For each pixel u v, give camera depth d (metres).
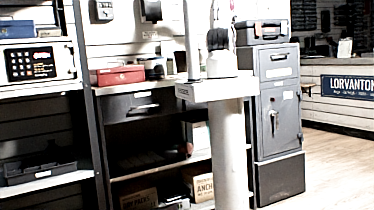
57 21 1.919
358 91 3.475
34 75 1.456
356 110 3.537
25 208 1.951
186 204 2.005
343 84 3.616
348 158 2.988
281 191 2.263
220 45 1.555
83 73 1.562
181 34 2.292
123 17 2.073
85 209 2.092
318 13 6.391
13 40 1.412
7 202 1.901
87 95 1.582
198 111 2.399
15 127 1.878
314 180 2.574
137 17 2.115
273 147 2.201
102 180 1.661
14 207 1.921
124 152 2.155
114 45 2.086
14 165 1.716
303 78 4.097
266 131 2.158
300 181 2.338
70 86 1.545
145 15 2.041
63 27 1.913
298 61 2.222
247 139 2.131
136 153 2.045
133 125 2.181
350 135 3.652
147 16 2.047
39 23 1.877
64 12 1.879
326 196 2.296
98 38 2.016
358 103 3.504
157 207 2.057
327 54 5.312
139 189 2.014
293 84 2.224
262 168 2.161
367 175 2.590
